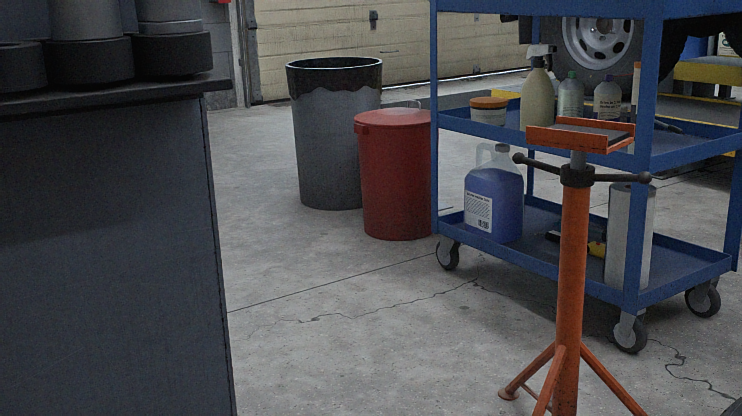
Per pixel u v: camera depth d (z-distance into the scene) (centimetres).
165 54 74.9
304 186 307.3
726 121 312.9
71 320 86.1
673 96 374.1
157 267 90.4
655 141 196.3
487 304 215.2
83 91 72.3
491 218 220.2
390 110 266.0
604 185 326.3
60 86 76.1
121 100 72.4
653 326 199.2
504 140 200.8
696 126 198.8
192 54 75.9
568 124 136.2
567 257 134.8
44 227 81.9
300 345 195.1
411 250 258.3
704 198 304.2
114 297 88.3
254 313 214.2
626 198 181.3
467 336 197.0
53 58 71.2
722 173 338.7
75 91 72.4
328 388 174.6
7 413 84.5
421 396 170.1
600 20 368.3
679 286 185.6
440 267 242.8
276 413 165.3
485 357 186.1
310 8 553.6
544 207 250.8
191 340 95.5
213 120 499.5
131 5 81.3
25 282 82.1
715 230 268.0
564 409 144.1
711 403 163.9
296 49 554.6
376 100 298.8
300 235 276.4
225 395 100.4
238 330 204.3
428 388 173.2
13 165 78.5
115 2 72.2
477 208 224.5
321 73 283.7
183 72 75.9
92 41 70.3
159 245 89.9
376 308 214.9
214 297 95.8
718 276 198.7
